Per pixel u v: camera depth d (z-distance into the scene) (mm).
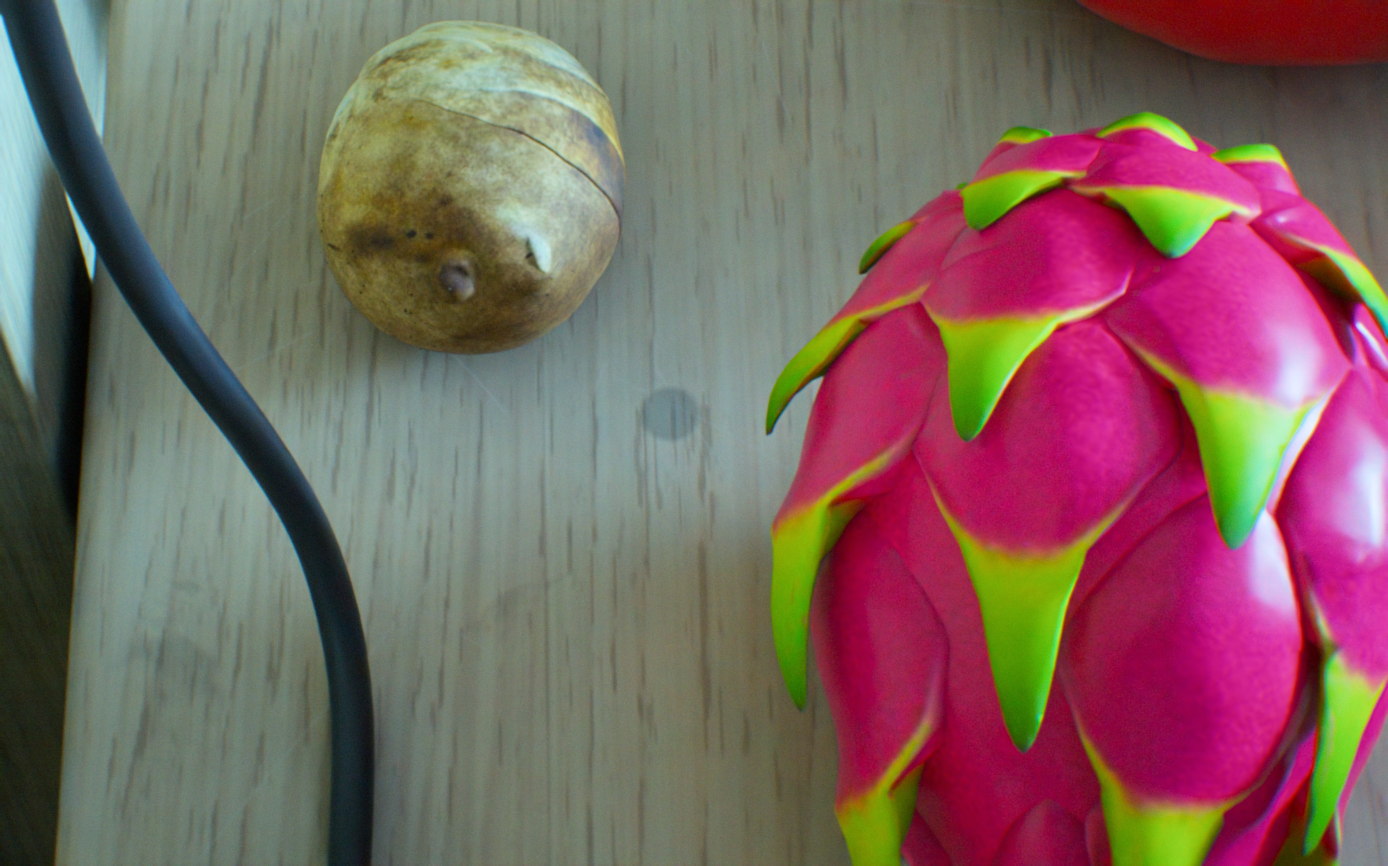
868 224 531
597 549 504
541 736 490
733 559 503
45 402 508
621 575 502
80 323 545
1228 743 414
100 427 516
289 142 541
